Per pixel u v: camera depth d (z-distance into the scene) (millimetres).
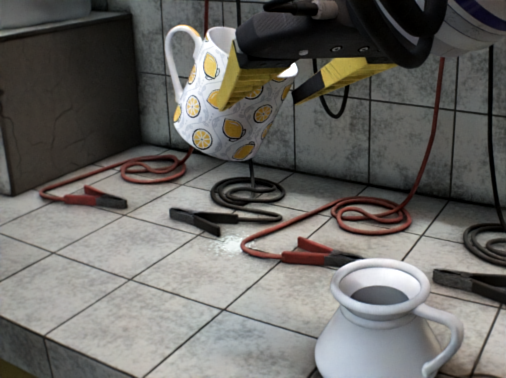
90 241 865
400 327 568
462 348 647
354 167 1087
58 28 1049
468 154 992
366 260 630
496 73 940
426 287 580
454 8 304
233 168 1156
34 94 1022
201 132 496
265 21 354
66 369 645
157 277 778
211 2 1124
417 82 997
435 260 831
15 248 835
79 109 1120
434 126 942
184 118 503
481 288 742
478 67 949
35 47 1011
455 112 985
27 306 700
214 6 1124
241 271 798
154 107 1248
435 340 605
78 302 715
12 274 769
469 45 330
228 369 610
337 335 582
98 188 1052
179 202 1003
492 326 687
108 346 637
